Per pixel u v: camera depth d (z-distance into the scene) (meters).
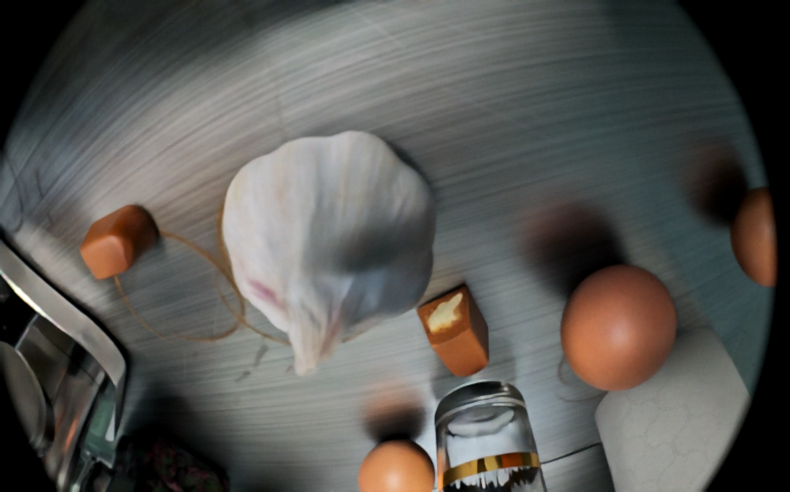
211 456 0.234
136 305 0.131
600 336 0.089
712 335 0.140
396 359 0.147
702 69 0.067
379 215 0.065
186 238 0.111
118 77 0.075
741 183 0.090
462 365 0.121
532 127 0.089
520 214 0.105
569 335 0.100
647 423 0.136
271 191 0.064
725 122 0.076
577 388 0.169
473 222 0.107
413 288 0.076
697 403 0.115
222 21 0.070
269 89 0.083
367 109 0.087
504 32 0.073
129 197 0.100
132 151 0.090
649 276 0.092
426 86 0.083
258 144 0.092
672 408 0.126
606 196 0.100
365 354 0.145
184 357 0.151
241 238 0.067
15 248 0.111
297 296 0.063
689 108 0.077
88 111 0.079
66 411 0.114
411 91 0.084
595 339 0.090
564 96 0.082
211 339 0.141
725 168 0.087
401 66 0.080
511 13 0.070
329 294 0.065
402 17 0.072
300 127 0.090
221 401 0.174
